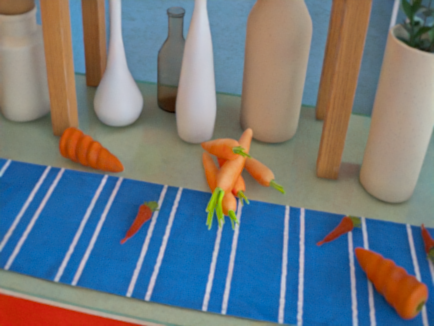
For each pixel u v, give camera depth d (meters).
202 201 0.994
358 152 1.165
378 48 2.499
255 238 0.928
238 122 1.224
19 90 1.113
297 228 0.954
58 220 0.929
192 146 1.141
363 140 1.203
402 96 0.909
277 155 1.136
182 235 0.923
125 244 0.897
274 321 0.795
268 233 0.940
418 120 0.922
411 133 0.937
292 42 1.025
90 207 0.961
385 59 0.932
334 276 0.871
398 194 1.013
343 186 1.069
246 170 1.089
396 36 0.949
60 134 1.118
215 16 2.553
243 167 1.096
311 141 1.185
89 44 1.230
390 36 0.905
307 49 1.064
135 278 0.842
